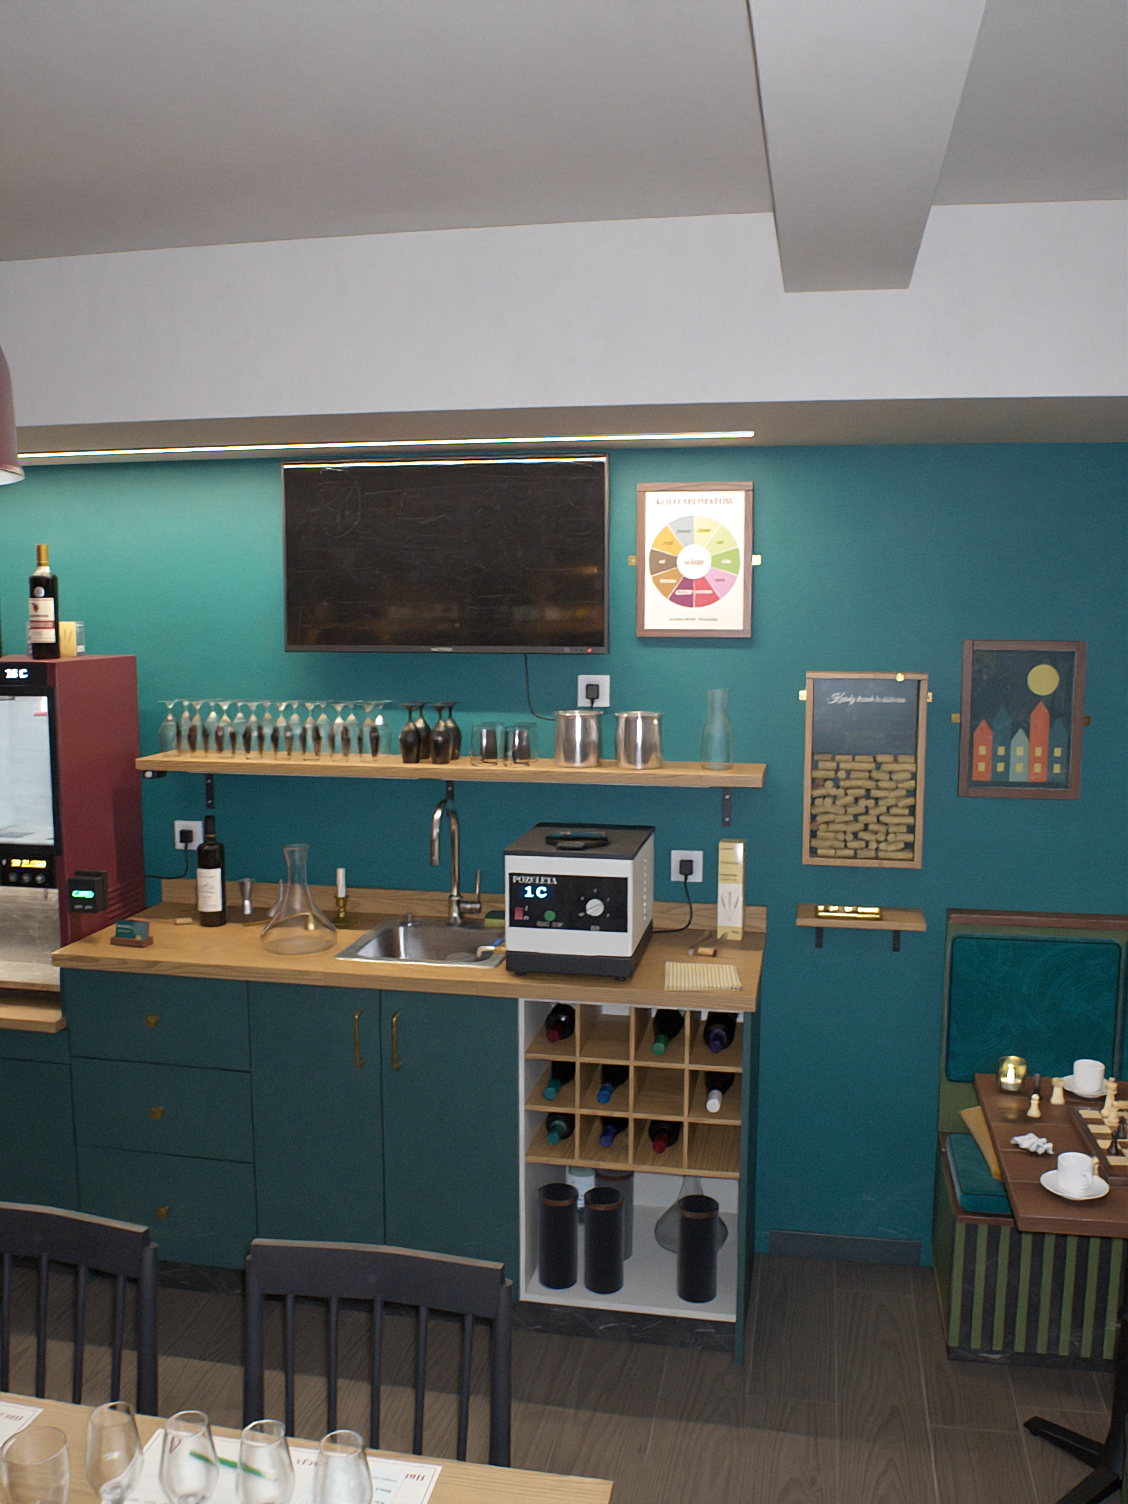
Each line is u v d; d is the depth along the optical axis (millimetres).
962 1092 3366
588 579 3356
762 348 2545
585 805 3503
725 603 3359
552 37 1721
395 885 3635
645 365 2593
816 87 1493
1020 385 2461
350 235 2679
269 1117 3176
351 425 2913
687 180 2326
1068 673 3214
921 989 3387
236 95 1915
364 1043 3103
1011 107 1948
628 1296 3110
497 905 3569
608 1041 3130
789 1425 2785
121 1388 2903
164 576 3661
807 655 3343
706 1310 3045
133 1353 3045
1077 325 2428
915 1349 3073
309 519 3482
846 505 3280
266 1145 3187
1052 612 3214
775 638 3354
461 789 3565
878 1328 3168
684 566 3368
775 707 3375
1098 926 3207
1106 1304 2901
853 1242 3491
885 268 2323
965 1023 3282
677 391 2587
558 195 2417
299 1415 2817
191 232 2644
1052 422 2804
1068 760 3238
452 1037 3057
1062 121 2000
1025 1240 2908
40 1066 3287
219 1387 2916
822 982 3435
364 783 3618
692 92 1912
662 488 3346
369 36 1714
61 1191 3321
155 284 2772
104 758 3477
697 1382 2949
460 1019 3048
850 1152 3474
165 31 1686
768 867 3427
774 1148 3514
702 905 3459
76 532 3699
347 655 3583
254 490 3580
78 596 3721
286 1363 1842
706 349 2566
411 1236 3140
